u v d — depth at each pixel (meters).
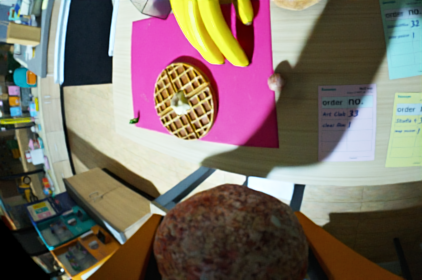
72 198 0.836
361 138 0.317
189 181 0.490
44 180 1.086
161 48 0.421
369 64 0.334
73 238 0.434
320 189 1.105
